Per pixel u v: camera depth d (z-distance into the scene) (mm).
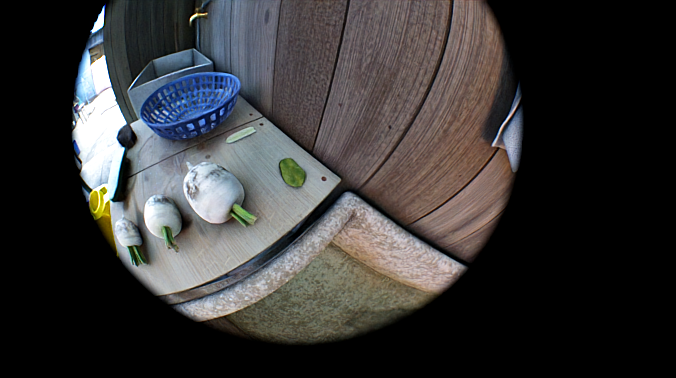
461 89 89
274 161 299
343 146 269
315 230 192
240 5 339
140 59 732
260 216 198
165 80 402
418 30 107
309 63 249
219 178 164
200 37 878
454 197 112
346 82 217
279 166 290
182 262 90
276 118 399
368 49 169
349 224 247
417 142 158
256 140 341
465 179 97
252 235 169
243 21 359
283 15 247
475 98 74
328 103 259
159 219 97
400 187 196
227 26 445
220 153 289
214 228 161
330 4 174
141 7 421
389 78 164
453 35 72
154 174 194
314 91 267
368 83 190
